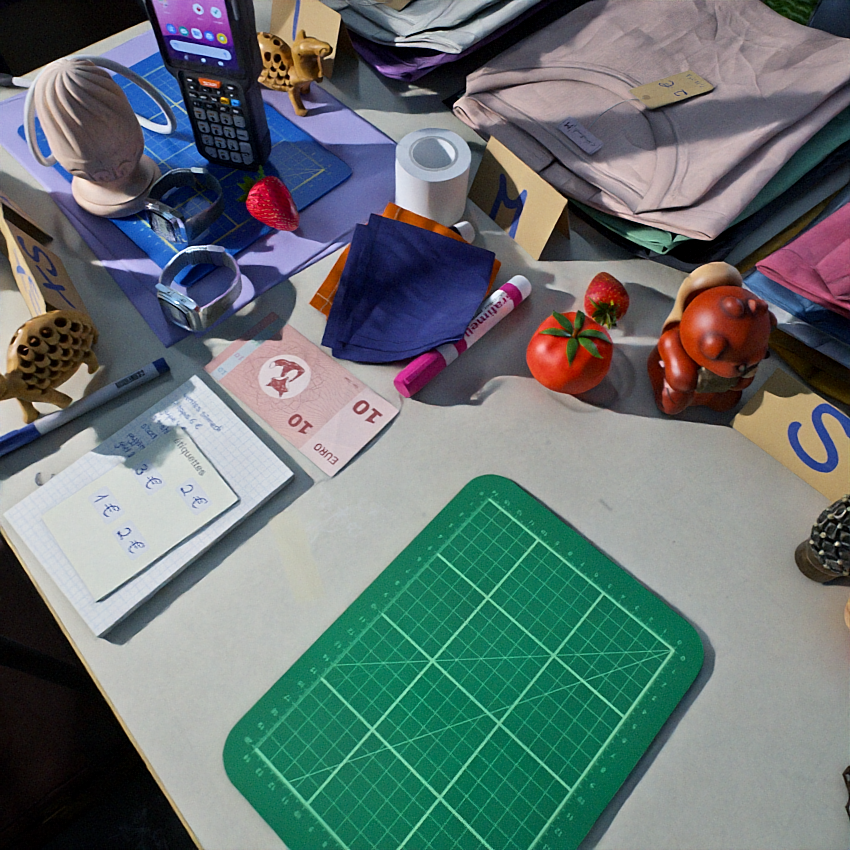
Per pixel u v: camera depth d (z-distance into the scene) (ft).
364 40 2.195
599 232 1.859
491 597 1.404
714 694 1.337
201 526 1.445
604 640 1.369
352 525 1.479
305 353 1.668
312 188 1.903
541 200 1.733
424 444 1.568
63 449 1.548
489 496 1.503
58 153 1.684
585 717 1.305
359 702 1.311
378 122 2.040
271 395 1.613
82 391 1.616
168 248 1.800
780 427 1.524
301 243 1.825
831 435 1.458
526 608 1.395
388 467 1.541
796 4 4.520
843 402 1.592
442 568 1.430
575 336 1.539
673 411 1.575
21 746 2.952
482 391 1.633
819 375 1.656
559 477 1.537
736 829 1.235
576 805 1.239
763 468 1.554
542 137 1.923
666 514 1.501
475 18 2.034
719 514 1.503
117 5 4.966
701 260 1.715
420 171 1.721
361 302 1.666
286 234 1.839
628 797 1.255
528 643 1.365
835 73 1.873
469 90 1.971
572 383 1.532
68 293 1.680
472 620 1.383
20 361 1.473
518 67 2.015
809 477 1.530
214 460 1.518
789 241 1.797
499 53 2.191
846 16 4.522
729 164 1.702
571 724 1.299
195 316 1.632
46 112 1.600
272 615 1.391
